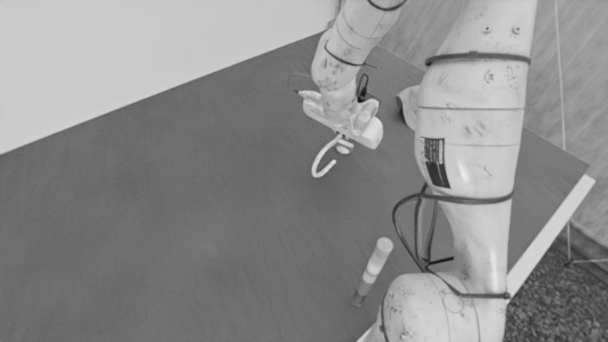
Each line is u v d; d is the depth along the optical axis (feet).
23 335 1.919
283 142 3.091
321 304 2.124
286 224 2.508
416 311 1.041
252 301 2.118
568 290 4.831
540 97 5.214
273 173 2.836
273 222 2.514
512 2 0.884
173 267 2.244
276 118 3.313
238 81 3.705
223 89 3.594
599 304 4.707
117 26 2.854
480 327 1.027
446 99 0.921
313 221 2.536
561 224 2.625
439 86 0.938
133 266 2.235
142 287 2.144
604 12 4.730
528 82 5.305
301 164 2.919
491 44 0.879
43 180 2.678
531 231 2.558
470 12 0.963
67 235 2.363
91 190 2.634
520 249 2.449
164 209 2.547
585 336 4.406
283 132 3.182
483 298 1.027
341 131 2.574
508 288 2.255
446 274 1.173
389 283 2.236
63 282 2.139
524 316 4.558
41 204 2.525
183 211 2.543
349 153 3.034
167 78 3.473
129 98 3.329
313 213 2.584
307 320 2.056
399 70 4.002
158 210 2.539
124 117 3.227
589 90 4.835
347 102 2.100
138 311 2.044
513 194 0.968
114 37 2.892
